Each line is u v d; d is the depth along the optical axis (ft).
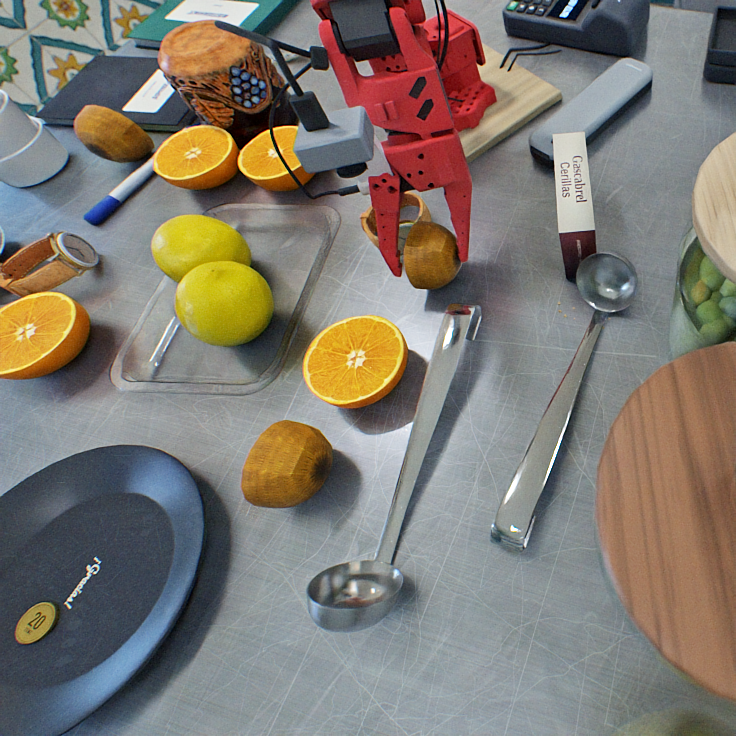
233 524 1.110
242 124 1.615
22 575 1.055
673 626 0.519
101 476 1.132
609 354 1.301
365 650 0.991
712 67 1.797
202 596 1.042
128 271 1.457
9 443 1.209
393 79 1.051
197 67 1.456
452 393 1.254
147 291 1.421
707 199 0.808
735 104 1.780
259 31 2.000
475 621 1.012
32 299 1.290
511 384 1.263
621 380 1.264
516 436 1.198
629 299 1.336
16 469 1.178
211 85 1.494
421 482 1.148
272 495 1.005
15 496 1.090
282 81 1.675
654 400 0.640
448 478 1.152
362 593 1.032
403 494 1.106
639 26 1.899
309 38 2.019
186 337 1.344
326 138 0.855
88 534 1.092
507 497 1.046
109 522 1.104
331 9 0.992
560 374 1.275
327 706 0.948
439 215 1.543
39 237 1.526
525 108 1.730
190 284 1.157
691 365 0.664
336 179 1.626
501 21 2.058
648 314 1.358
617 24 1.813
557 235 1.497
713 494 0.574
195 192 1.608
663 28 2.016
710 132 1.710
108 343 1.340
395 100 1.069
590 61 1.915
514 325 1.347
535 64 1.911
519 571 1.055
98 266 1.468
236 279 1.198
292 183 1.535
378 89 1.053
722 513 0.564
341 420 1.224
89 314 1.386
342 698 0.954
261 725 0.936
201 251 1.273
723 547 0.548
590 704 0.944
